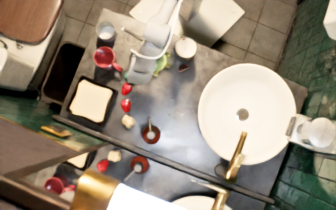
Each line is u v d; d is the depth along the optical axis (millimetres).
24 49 1898
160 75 1553
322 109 1361
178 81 1554
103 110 1490
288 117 1459
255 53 2335
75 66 2239
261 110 1536
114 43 1556
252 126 1532
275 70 2332
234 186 1448
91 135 1487
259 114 1535
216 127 1512
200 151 1542
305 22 2030
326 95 1369
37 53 1898
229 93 1530
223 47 2332
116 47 1555
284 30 2346
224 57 1562
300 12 2223
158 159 1448
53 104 2296
